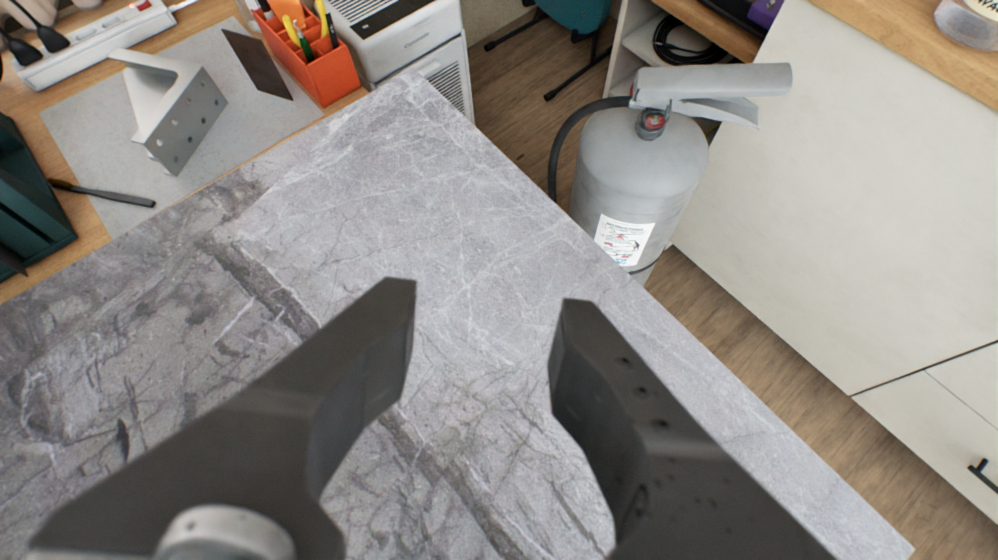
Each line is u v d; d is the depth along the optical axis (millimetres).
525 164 1522
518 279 533
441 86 1281
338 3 1097
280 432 91
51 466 455
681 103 688
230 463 84
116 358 499
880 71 677
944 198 712
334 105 849
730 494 94
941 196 713
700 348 498
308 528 77
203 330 511
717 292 1333
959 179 682
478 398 479
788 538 87
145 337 508
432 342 503
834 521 430
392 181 590
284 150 611
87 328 513
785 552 85
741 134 920
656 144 764
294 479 83
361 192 583
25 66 845
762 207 988
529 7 1810
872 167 766
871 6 634
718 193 1060
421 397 479
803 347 1149
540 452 457
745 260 1123
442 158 604
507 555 421
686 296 1329
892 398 1028
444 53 1209
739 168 973
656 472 96
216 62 895
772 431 463
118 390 485
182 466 82
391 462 454
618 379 117
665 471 96
